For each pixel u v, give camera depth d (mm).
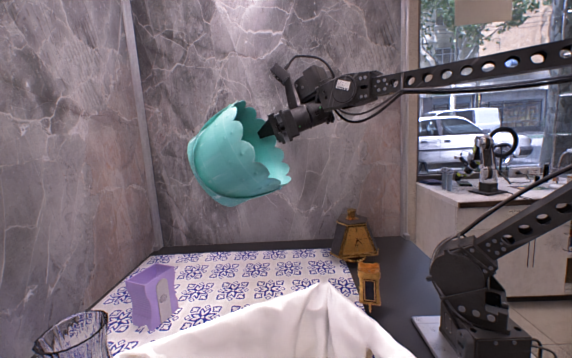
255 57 880
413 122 1968
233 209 962
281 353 303
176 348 263
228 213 965
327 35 862
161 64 894
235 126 427
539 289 1580
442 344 466
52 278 561
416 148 1996
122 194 803
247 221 967
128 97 861
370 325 260
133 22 877
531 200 1483
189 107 912
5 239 475
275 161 585
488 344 395
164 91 907
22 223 506
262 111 906
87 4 705
